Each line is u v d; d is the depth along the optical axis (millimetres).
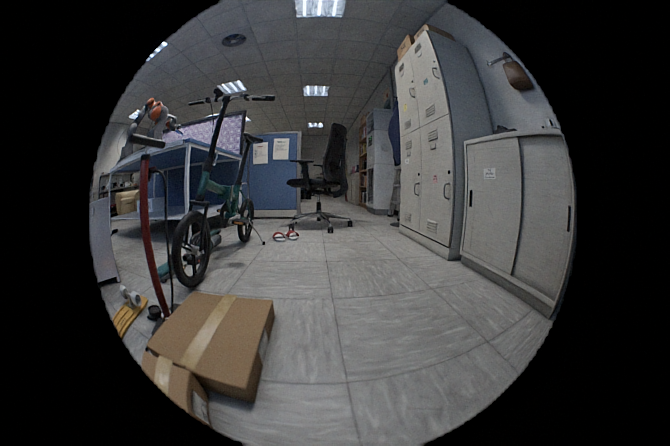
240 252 1387
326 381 396
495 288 758
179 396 132
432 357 443
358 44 2351
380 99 3827
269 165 2798
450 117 1100
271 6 1213
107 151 1986
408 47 1454
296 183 2118
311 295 857
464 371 340
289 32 1964
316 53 2655
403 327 614
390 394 334
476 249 993
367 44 2328
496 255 816
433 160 1376
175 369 219
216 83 3151
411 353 479
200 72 2473
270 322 598
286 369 430
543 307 377
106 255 472
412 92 1548
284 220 2774
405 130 1817
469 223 1071
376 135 3194
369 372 424
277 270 1114
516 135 597
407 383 362
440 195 1314
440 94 1132
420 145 1555
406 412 259
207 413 170
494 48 605
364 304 784
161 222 2424
